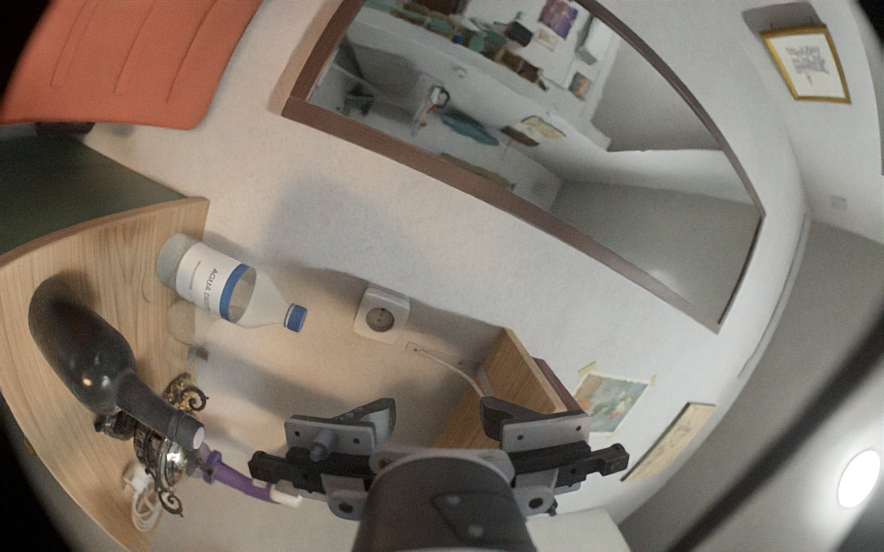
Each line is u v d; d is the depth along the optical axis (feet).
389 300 1.275
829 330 1.591
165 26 0.403
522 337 1.610
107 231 0.466
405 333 1.479
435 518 0.173
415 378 1.574
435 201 1.311
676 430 2.418
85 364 0.227
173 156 0.987
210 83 0.831
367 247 1.320
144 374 0.763
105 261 0.479
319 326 1.390
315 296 1.342
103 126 0.752
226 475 1.115
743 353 2.444
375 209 1.276
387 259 1.352
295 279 1.301
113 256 0.518
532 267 1.490
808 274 2.204
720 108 1.408
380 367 1.517
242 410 1.467
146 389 0.354
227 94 0.974
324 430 0.341
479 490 0.220
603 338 1.737
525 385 1.170
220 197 1.114
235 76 0.956
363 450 0.348
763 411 2.295
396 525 0.168
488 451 0.314
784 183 1.805
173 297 0.975
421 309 1.454
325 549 1.406
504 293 1.506
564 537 2.221
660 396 2.146
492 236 1.405
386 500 0.209
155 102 0.569
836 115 0.729
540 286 1.531
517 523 0.189
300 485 0.310
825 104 0.801
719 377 2.413
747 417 2.525
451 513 0.180
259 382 1.427
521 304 1.543
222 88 0.957
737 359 2.433
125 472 0.468
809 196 1.981
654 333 1.840
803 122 1.274
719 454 2.663
